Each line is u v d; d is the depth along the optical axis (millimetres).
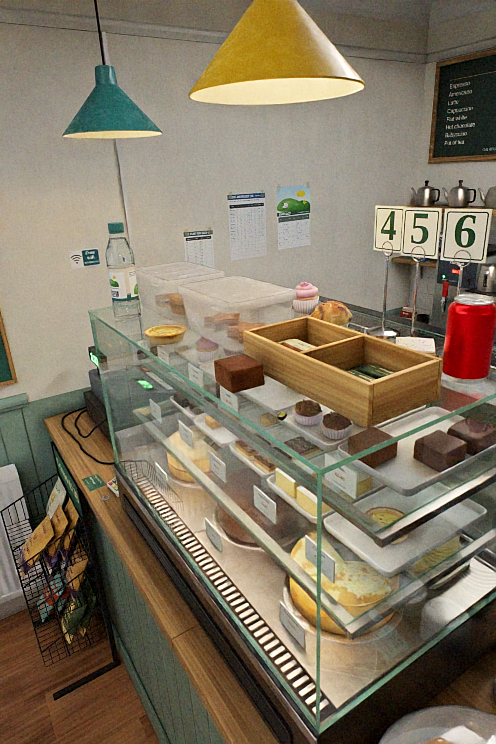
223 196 2264
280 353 748
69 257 1975
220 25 2033
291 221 2507
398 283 3080
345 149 2559
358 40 2411
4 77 1692
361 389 614
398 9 2462
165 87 1987
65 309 2029
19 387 2020
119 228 1077
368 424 622
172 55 1966
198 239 2258
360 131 2578
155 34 1899
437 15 2552
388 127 2672
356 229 2761
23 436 2088
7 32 1660
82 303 2059
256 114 2234
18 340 1965
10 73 1698
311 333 888
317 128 2430
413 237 841
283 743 823
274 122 2294
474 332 695
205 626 1027
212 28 2019
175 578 1135
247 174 2297
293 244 2555
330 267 2739
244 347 836
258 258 2465
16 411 2042
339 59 714
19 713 1861
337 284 2804
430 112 2729
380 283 2992
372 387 605
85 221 1971
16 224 1842
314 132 2428
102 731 1786
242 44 701
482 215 747
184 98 2040
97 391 1974
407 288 3139
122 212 2039
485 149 2511
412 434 621
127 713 1842
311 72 672
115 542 1361
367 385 603
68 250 1968
